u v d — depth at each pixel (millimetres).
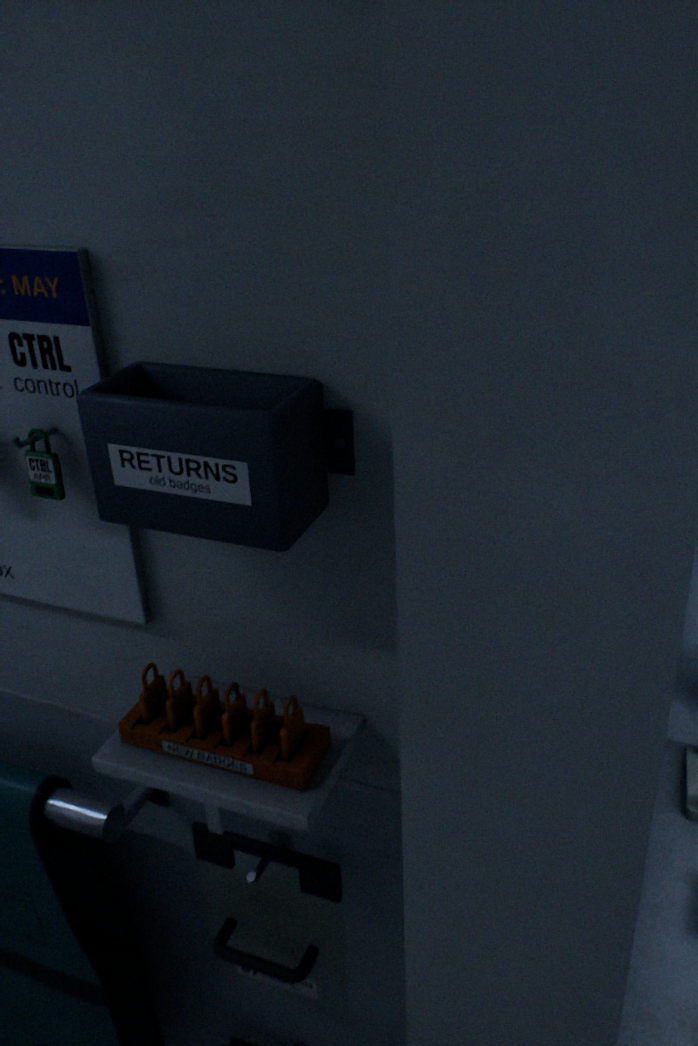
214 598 809
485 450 341
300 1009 1064
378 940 947
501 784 416
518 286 308
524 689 386
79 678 935
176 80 602
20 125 662
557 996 469
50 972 1010
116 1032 1020
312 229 614
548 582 357
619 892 419
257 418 599
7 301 726
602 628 357
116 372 689
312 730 758
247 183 617
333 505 714
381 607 743
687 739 806
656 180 277
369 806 857
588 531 340
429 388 338
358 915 941
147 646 872
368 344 638
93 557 825
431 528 366
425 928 484
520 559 357
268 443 603
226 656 838
